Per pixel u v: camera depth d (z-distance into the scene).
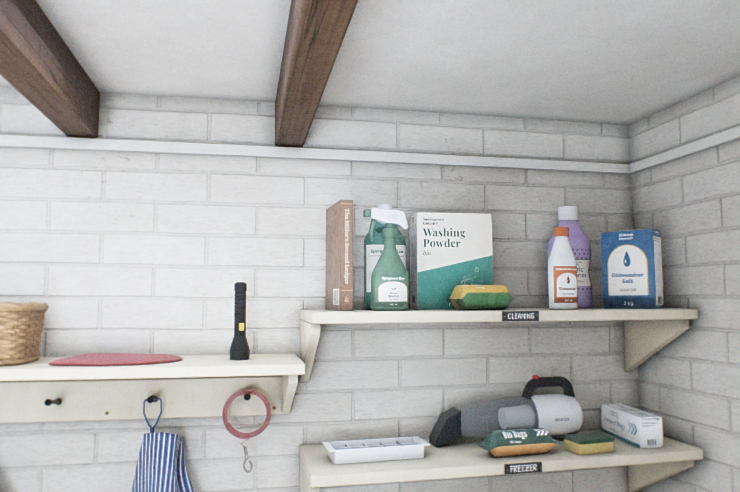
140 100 1.422
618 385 1.611
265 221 1.458
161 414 1.352
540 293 1.587
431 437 1.433
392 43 1.143
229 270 1.431
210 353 1.406
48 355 1.335
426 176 1.550
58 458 1.321
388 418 1.478
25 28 0.922
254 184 1.460
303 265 1.468
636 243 1.432
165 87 1.375
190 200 1.426
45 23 1.013
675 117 1.497
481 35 1.107
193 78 1.320
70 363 1.141
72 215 1.370
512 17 1.035
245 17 1.033
